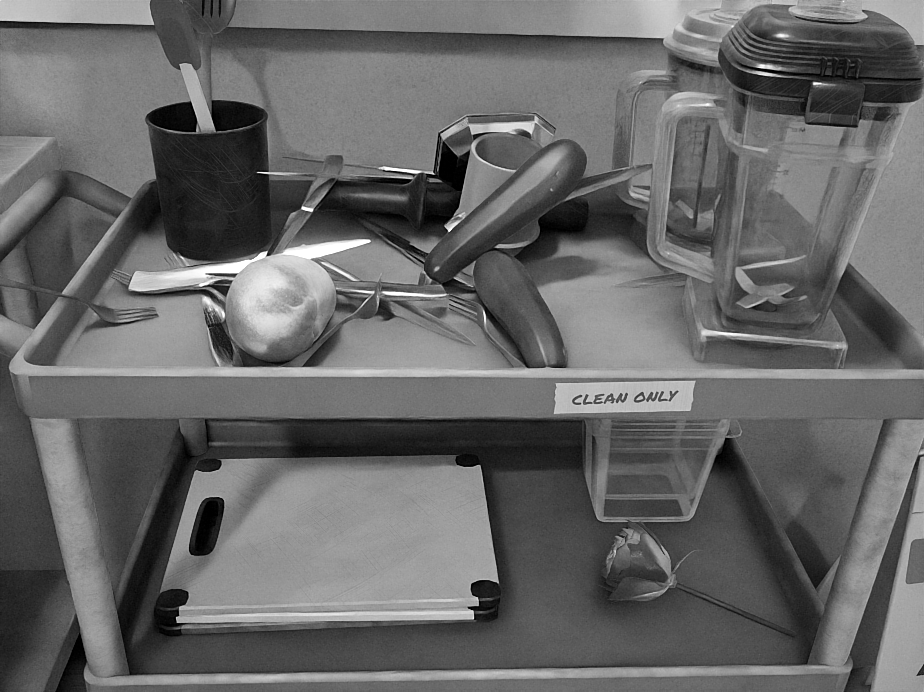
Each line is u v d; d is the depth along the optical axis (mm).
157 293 865
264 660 912
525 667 915
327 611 937
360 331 816
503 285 811
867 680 1517
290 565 975
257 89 1106
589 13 1063
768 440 1404
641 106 1139
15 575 1357
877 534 806
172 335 798
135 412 699
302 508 1056
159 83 1097
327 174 959
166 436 1347
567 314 858
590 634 956
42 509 1401
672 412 723
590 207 1082
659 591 961
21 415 1317
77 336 790
